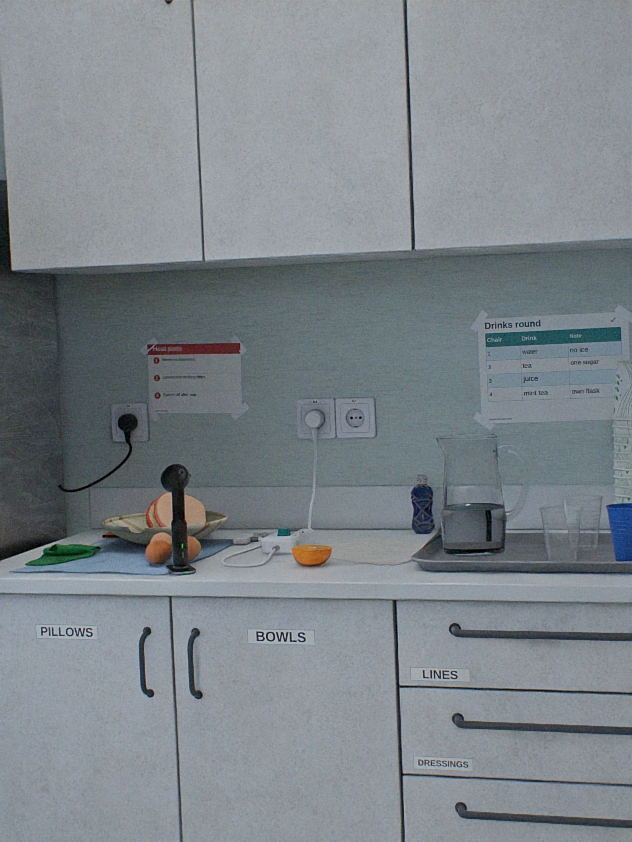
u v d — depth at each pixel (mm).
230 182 2735
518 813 2433
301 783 2534
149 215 2784
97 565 2723
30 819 2683
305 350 3080
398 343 3024
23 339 3050
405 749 2478
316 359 3075
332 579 2488
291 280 3076
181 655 2576
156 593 2558
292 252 2713
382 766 2491
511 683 2419
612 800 2388
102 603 2610
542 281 2934
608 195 2550
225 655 2553
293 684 2523
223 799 2576
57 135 2823
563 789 2409
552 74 2559
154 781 2609
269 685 2536
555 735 2406
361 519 3055
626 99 2529
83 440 3235
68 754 2652
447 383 3003
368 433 3044
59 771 2659
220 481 3155
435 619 2446
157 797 2610
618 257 2890
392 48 2633
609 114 2538
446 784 2463
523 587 2381
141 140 2777
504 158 2594
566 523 2939
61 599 2631
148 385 3183
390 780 2489
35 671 2657
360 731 2497
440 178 2627
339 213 2683
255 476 3132
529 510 2957
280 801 2547
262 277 3093
